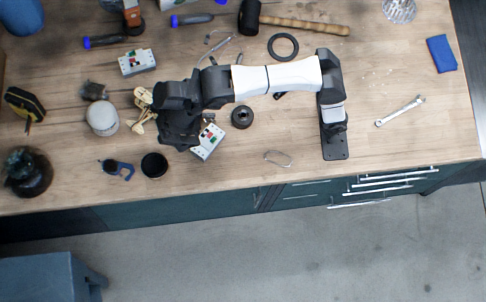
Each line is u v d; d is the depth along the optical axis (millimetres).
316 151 1814
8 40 1725
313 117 1833
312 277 2643
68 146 1696
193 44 1816
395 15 1943
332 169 1811
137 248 2544
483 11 2005
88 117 1638
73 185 1678
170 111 1454
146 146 1734
